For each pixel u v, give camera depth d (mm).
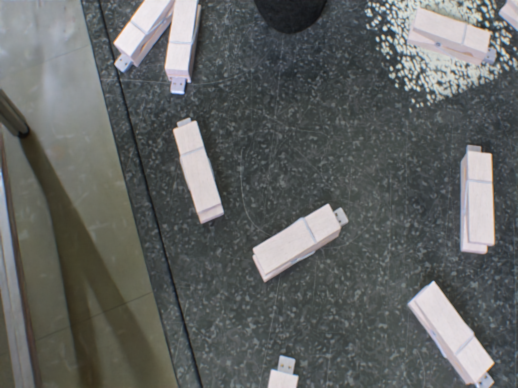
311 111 468
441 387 404
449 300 422
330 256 432
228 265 429
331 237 428
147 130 462
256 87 475
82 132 1382
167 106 469
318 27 493
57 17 1482
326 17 496
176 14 472
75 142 1374
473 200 425
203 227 438
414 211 443
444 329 396
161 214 441
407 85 476
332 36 490
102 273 1278
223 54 484
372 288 425
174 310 419
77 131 1383
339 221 436
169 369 1216
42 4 1494
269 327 416
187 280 426
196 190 425
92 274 1277
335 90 474
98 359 1221
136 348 1229
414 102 472
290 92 474
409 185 450
